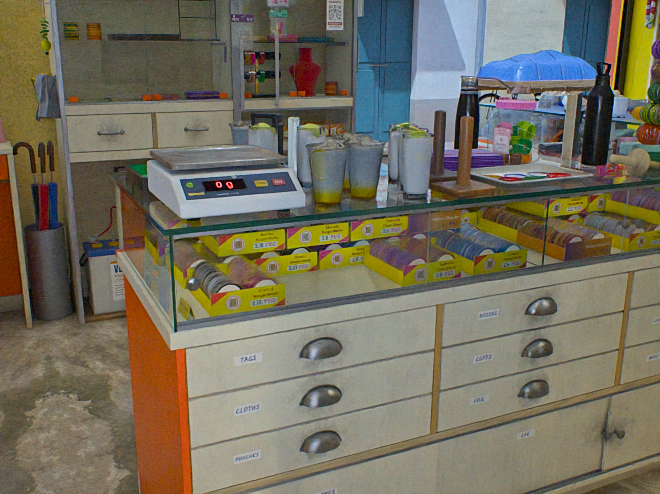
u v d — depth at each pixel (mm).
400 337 1603
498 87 9533
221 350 1418
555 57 9161
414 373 1647
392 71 9392
